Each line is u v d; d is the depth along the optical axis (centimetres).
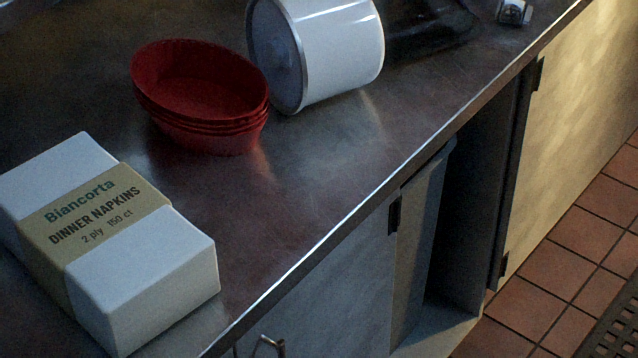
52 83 158.8
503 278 222.7
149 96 141.4
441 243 221.5
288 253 131.3
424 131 149.2
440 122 150.7
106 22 171.2
